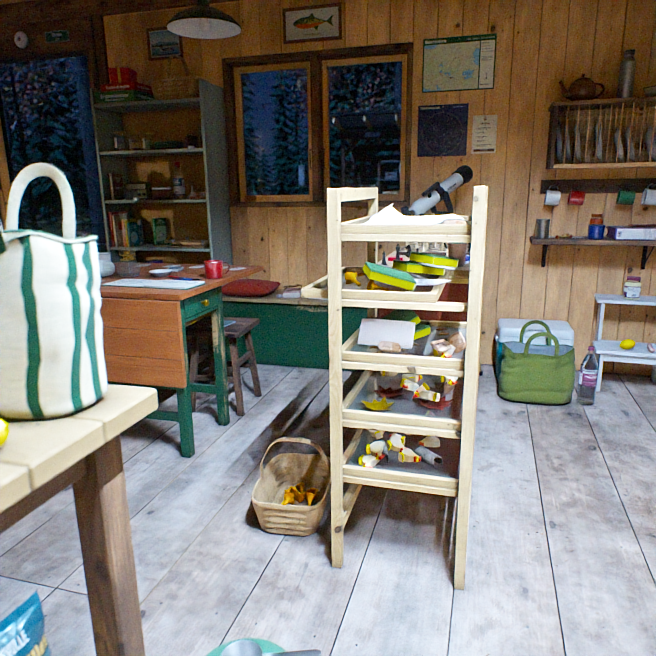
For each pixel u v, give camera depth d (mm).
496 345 3607
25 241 834
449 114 3347
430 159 3443
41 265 835
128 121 3935
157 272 2696
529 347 3098
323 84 3593
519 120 3254
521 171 3317
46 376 874
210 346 3091
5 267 841
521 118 3249
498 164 3342
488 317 3577
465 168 3210
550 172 3275
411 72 3349
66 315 862
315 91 3536
